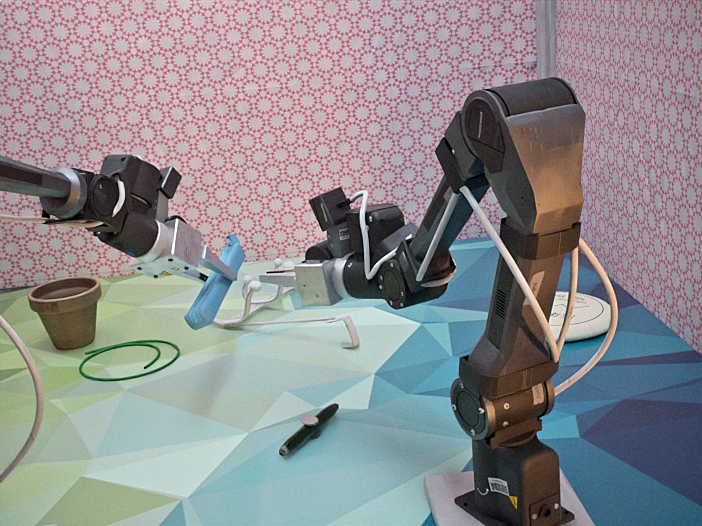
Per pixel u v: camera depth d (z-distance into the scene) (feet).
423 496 3.229
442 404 3.886
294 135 5.901
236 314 5.174
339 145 5.944
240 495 3.345
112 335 5.036
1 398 4.373
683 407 3.693
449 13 5.753
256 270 5.937
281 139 5.902
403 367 4.280
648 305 4.695
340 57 5.779
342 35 5.740
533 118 2.412
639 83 4.503
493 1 5.753
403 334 4.667
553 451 2.838
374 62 5.805
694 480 3.195
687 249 4.159
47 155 5.818
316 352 4.544
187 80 5.747
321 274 3.485
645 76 4.422
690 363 4.070
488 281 5.330
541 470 2.820
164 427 3.918
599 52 5.009
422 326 4.749
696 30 3.854
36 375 2.597
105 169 3.602
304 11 5.680
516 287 2.579
